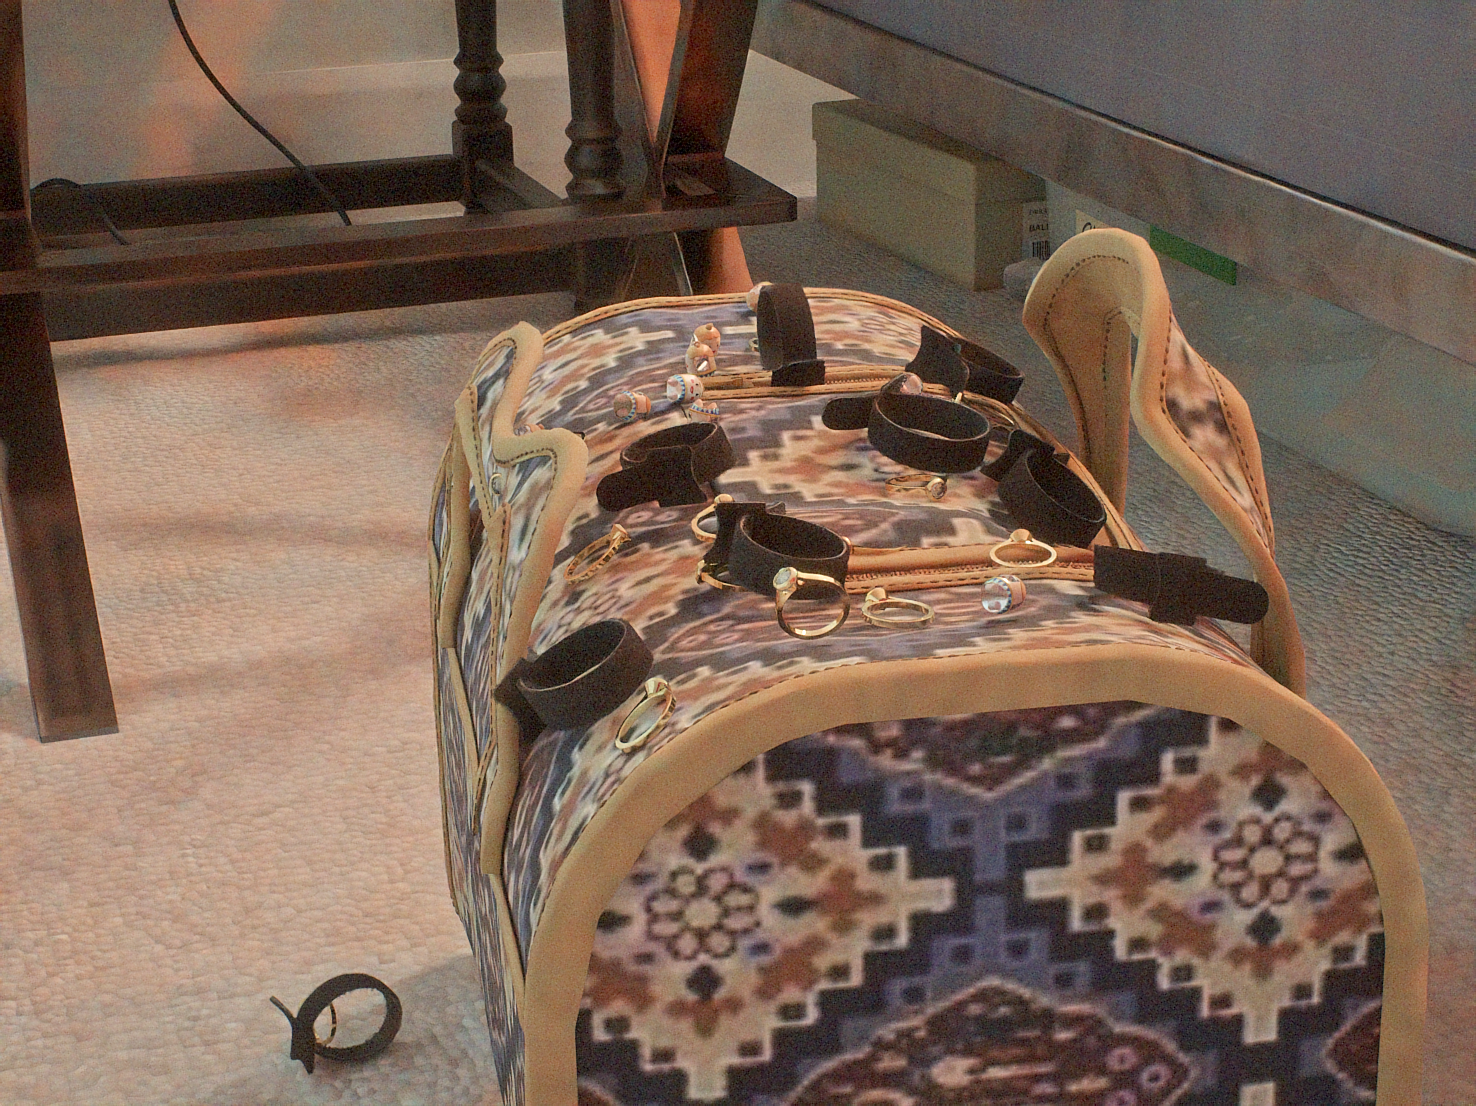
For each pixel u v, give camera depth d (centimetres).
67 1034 117.7
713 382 103.6
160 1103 112.2
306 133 260.8
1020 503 92.7
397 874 131.6
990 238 233.6
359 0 260.5
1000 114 178.5
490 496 95.9
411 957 123.6
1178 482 185.1
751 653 80.4
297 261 154.9
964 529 90.0
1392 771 140.5
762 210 162.6
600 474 98.8
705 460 93.9
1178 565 82.2
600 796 77.4
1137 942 79.2
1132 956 79.3
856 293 115.6
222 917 127.7
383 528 179.3
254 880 131.2
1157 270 92.3
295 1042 114.3
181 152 257.6
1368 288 139.5
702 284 172.7
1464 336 132.0
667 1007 77.6
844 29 202.3
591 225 159.6
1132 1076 80.4
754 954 77.4
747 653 80.5
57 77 253.8
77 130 254.0
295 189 254.2
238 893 130.0
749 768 75.8
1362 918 80.4
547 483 86.2
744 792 76.0
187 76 257.5
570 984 76.8
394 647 159.4
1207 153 155.0
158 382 213.0
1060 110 170.2
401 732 147.7
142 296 215.2
